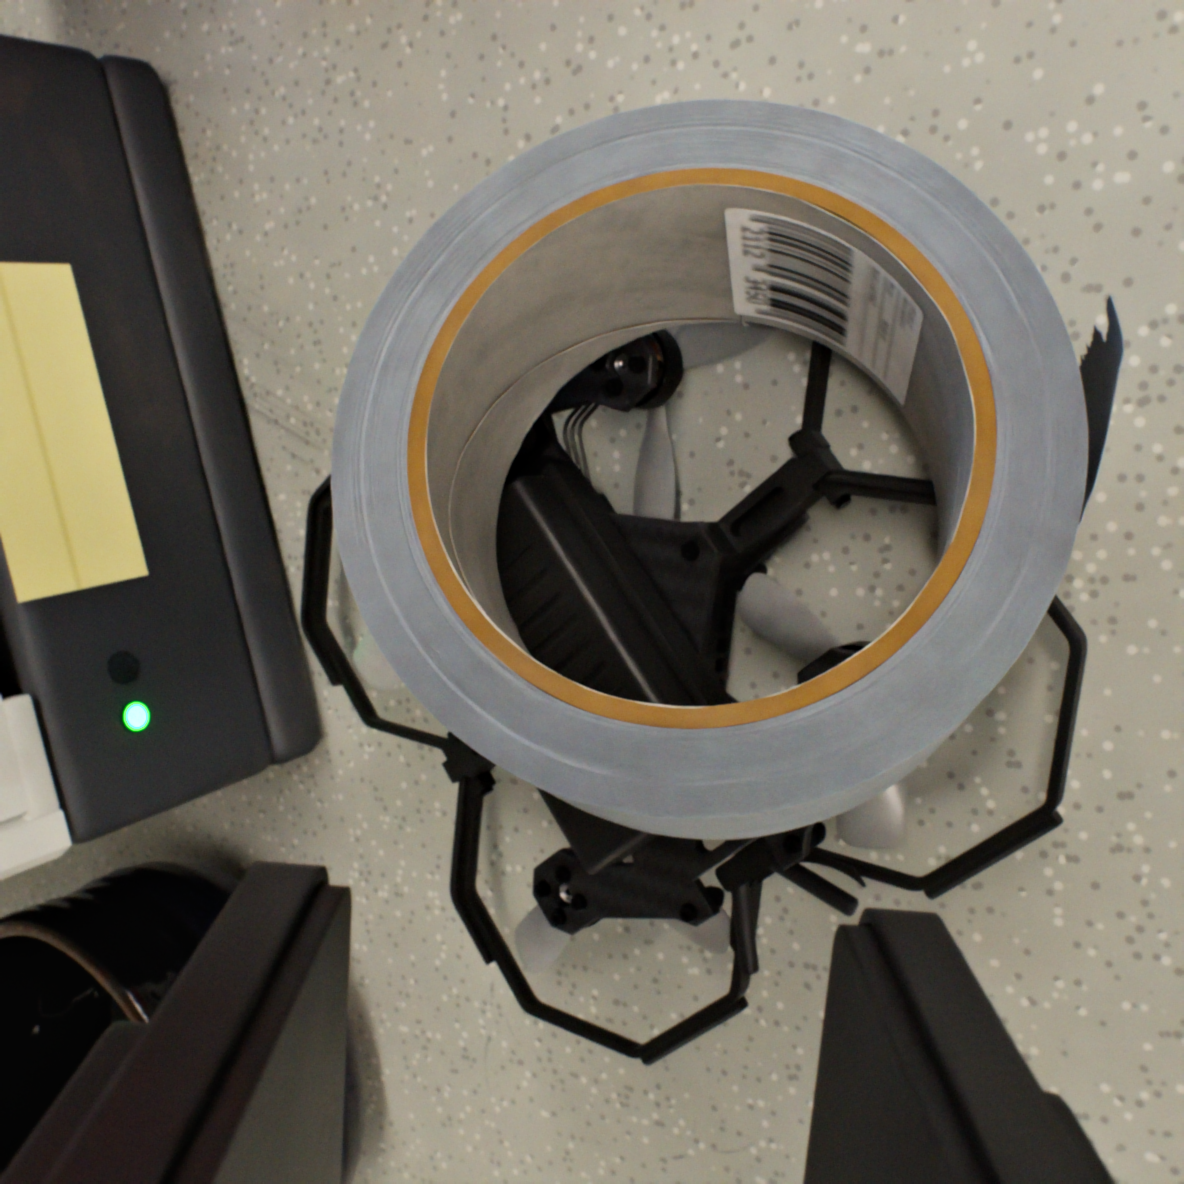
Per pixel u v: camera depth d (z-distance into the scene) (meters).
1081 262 0.210
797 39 0.231
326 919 0.085
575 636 0.225
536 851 0.308
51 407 0.286
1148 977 0.226
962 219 0.179
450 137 0.282
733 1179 0.291
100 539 0.291
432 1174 0.355
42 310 0.288
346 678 0.301
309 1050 0.081
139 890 0.333
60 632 0.281
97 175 0.305
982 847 0.220
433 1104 0.349
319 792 0.351
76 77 0.304
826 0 0.227
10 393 0.278
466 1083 0.339
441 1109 0.347
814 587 0.250
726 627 0.256
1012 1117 0.067
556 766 0.169
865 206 0.183
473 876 0.287
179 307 0.320
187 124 0.331
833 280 0.201
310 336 0.319
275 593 0.331
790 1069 0.276
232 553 0.323
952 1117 0.068
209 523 0.318
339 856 0.352
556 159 0.193
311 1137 0.084
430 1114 0.350
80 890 0.343
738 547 0.238
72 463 0.288
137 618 0.297
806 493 0.230
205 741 0.307
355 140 0.298
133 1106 0.062
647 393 0.238
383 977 0.351
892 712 0.163
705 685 0.226
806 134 0.187
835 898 0.228
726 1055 0.286
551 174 0.193
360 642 0.298
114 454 0.297
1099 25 0.202
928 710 0.163
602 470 0.274
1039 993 0.239
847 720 0.164
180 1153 0.060
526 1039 0.322
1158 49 0.198
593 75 0.257
